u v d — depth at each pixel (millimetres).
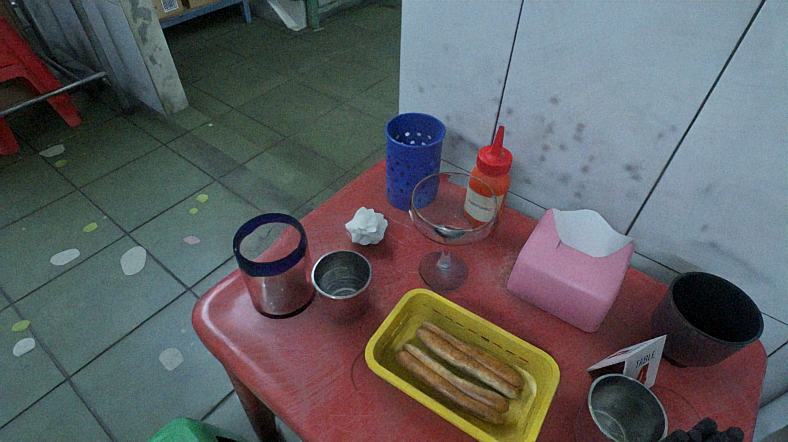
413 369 469
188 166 1442
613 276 503
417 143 673
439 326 530
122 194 1343
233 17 2308
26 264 1150
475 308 553
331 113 1674
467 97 720
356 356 506
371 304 555
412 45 731
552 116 643
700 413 465
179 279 1124
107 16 1461
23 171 1414
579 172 667
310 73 1892
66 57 1970
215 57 1986
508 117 692
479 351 489
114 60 1651
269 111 1678
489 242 631
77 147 1506
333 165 1455
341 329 530
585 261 523
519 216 667
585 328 523
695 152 547
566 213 519
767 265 568
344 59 1987
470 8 628
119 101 1607
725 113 502
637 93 551
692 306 514
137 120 1625
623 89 559
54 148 1495
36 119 1623
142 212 1290
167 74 1570
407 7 695
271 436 855
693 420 460
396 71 1920
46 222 1257
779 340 615
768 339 625
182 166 1441
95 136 1552
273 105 1709
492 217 478
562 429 452
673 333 462
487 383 470
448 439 444
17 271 1133
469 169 809
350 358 504
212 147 1515
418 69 752
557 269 509
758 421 666
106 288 1101
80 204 1311
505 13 600
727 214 564
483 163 551
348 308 501
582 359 507
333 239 631
